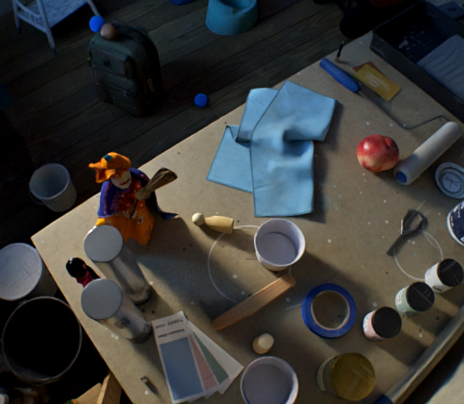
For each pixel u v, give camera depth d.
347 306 0.714
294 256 0.766
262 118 0.924
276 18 2.294
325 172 0.867
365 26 2.201
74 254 0.755
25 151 1.786
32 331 1.339
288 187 0.840
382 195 0.847
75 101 1.935
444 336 0.684
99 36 1.598
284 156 0.878
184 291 0.733
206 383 0.656
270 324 0.711
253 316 0.717
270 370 0.667
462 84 0.964
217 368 0.669
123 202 0.636
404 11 1.065
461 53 1.034
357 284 0.752
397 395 0.634
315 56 2.154
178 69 2.059
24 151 1.786
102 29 1.507
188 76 2.038
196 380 0.656
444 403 0.587
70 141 1.821
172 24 2.229
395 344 0.700
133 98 1.752
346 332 0.690
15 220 1.623
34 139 1.824
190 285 0.739
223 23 2.133
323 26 2.283
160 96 1.967
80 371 1.358
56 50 2.069
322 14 2.339
